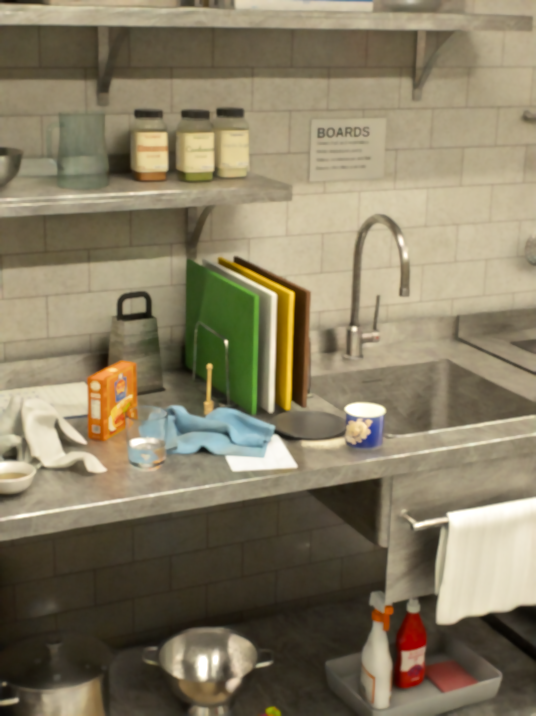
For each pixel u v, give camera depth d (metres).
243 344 2.529
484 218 3.164
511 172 3.161
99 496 2.131
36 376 2.719
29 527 2.057
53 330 2.732
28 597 2.890
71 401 2.607
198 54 2.701
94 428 2.392
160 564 3.025
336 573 3.275
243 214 2.858
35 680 2.477
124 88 2.649
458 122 3.048
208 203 2.504
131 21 2.329
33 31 2.531
